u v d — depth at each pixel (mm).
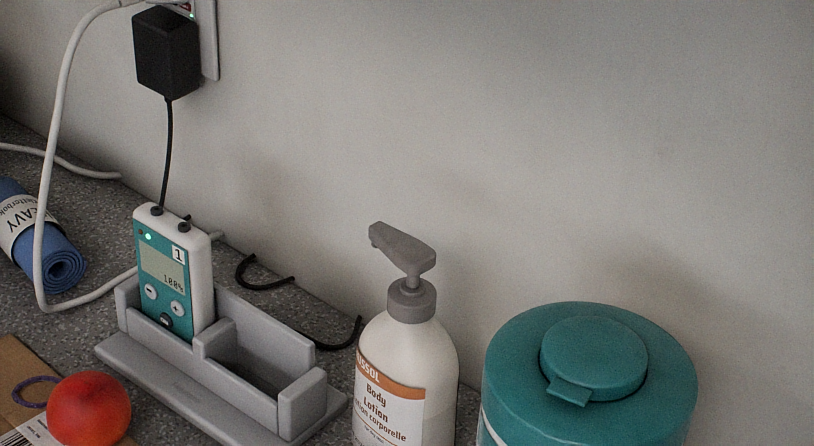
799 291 715
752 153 694
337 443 894
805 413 752
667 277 774
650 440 648
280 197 995
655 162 740
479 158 832
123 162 1123
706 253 746
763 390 765
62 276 1002
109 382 862
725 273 744
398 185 897
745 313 748
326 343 978
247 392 879
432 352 796
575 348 676
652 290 787
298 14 883
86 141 1147
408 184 890
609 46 723
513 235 845
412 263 762
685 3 678
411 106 852
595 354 673
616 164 760
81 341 967
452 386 813
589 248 805
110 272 1035
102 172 1134
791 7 639
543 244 830
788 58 653
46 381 925
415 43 822
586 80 745
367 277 969
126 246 1063
